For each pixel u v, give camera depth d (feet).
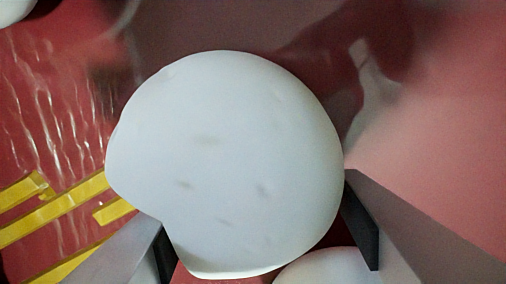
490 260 0.174
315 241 0.242
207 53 0.245
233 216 0.213
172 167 0.209
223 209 0.211
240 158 0.203
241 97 0.208
